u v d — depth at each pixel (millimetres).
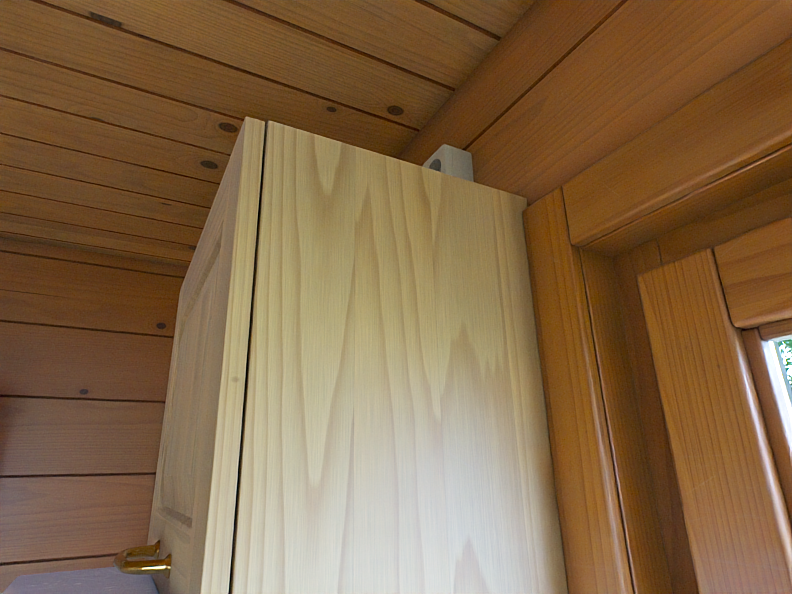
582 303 488
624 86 493
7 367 1151
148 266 1367
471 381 472
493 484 449
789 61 349
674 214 446
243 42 689
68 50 695
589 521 440
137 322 1311
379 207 483
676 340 439
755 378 392
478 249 530
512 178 628
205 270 584
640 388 484
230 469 351
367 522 384
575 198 508
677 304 442
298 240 430
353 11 646
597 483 438
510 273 542
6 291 1194
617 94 499
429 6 643
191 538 381
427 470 422
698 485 405
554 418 492
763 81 362
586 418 458
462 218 532
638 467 456
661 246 486
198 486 386
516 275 545
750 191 411
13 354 1163
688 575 421
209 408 392
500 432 470
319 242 440
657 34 467
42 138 872
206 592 322
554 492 479
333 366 410
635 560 420
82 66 722
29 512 1091
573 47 566
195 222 1172
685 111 414
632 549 422
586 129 529
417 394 440
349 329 427
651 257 494
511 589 426
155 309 1342
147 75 741
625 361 493
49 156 921
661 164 426
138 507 1189
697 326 424
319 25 665
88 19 650
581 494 451
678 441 424
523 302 538
